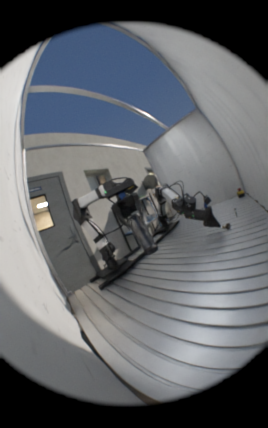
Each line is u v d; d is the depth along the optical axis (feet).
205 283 0.795
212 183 3.112
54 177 5.083
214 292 0.632
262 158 0.580
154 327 0.596
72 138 6.400
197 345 0.290
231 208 2.046
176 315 0.629
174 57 0.435
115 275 1.702
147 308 0.855
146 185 9.575
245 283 0.465
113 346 0.507
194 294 0.750
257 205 1.270
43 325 0.231
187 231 2.384
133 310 0.891
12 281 0.233
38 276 0.701
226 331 0.245
